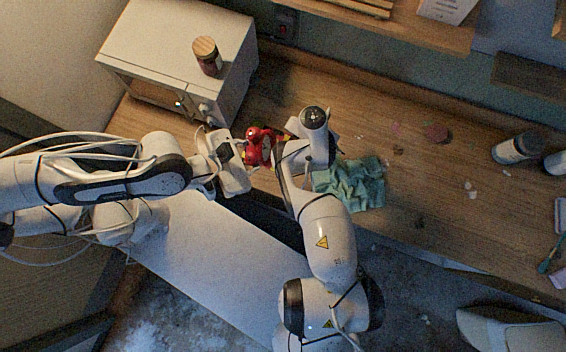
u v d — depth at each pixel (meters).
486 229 1.082
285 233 1.966
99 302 1.732
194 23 0.984
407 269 1.911
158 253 1.188
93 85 1.055
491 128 1.182
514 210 1.100
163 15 0.991
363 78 1.182
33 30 0.795
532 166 1.143
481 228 1.082
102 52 0.955
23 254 1.097
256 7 1.041
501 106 1.076
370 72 1.143
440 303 1.860
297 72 1.244
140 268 1.907
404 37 0.698
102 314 1.776
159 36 0.970
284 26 1.027
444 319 1.837
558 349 1.367
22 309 1.183
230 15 0.992
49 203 0.559
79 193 0.539
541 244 1.069
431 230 1.080
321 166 0.753
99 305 1.744
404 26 0.699
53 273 1.283
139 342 1.799
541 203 1.106
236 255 1.187
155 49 0.958
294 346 0.726
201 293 1.150
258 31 1.161
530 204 1.105
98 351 1.774
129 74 0.964
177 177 0.586
